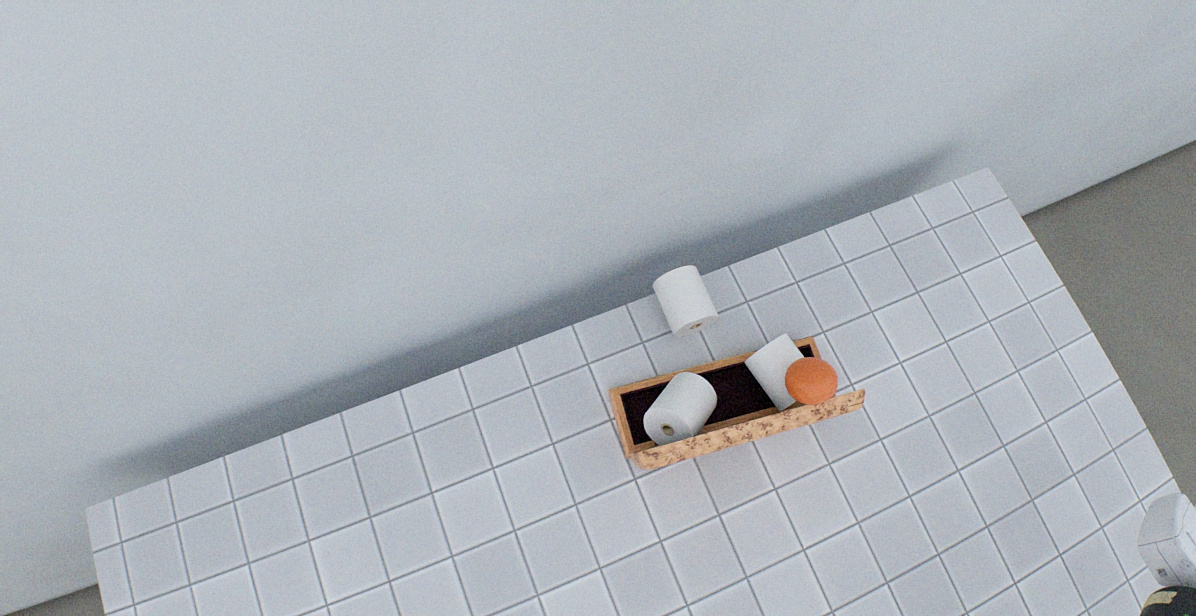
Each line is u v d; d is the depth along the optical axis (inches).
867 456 34.61
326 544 31.65
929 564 32.69
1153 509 24.30
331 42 15.52
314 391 36.21
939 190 40.93
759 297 37.63
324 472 32.91
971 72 32.74
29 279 17.85
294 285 25.10
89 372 24.10
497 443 33.92
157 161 16.35
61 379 23.59
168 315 23.10
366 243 24.56
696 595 31.73
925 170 45.14
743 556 32.50
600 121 23.53
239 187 18.75
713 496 33.49
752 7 21.00
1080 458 35.04
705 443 29.93
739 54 23.19
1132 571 32.80
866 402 35.69
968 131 41.20
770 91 26.50
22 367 21.62
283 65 15.49
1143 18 35.17
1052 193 74.66
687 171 30.13
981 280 38.77
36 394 23.68
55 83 12.82
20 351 20.72
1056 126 48.75
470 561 31.78
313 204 21.04
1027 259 39.48
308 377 34.02
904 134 37.08
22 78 12.25
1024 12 28.74
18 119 13.06
